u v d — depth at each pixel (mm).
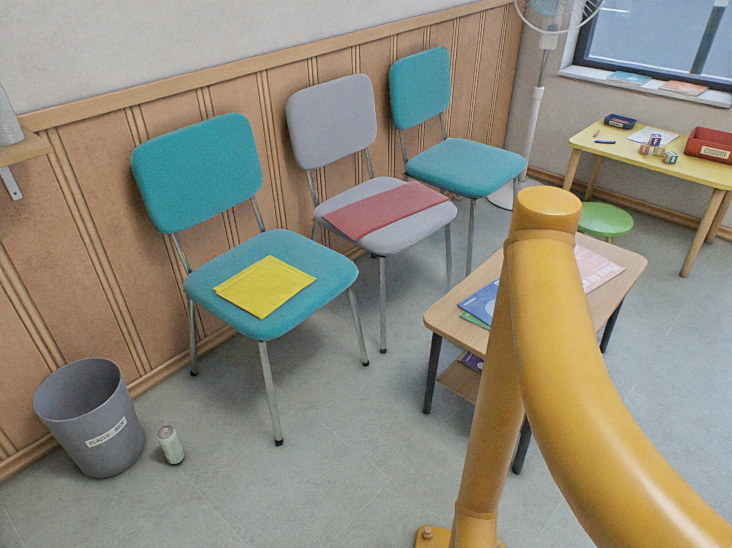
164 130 1435
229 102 1554
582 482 369
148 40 1305
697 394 1710
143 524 1380
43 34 1134
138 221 1489
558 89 2692
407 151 2352
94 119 1286
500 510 1399
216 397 1726
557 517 1381
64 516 1401
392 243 1648
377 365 1833
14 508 1421
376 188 1947
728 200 2288
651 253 2373
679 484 348
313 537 1347
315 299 1427
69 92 1219
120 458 1469
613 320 1765
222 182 1539
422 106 2127
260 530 1363
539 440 421
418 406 1685
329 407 1686
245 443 1580
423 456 1535
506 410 793
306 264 1554
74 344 1497
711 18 4053
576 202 603
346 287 1508
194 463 1527
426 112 2160
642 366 1813
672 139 2278
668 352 1866
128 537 1353
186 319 1775
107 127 1317
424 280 2231
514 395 771
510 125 2979
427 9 2055
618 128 2403
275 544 1333
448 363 1837
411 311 2067
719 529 321
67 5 1146
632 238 2477
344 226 1727
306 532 1357
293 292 1430
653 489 342
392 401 1703
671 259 2333
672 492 340
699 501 339
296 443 1578
